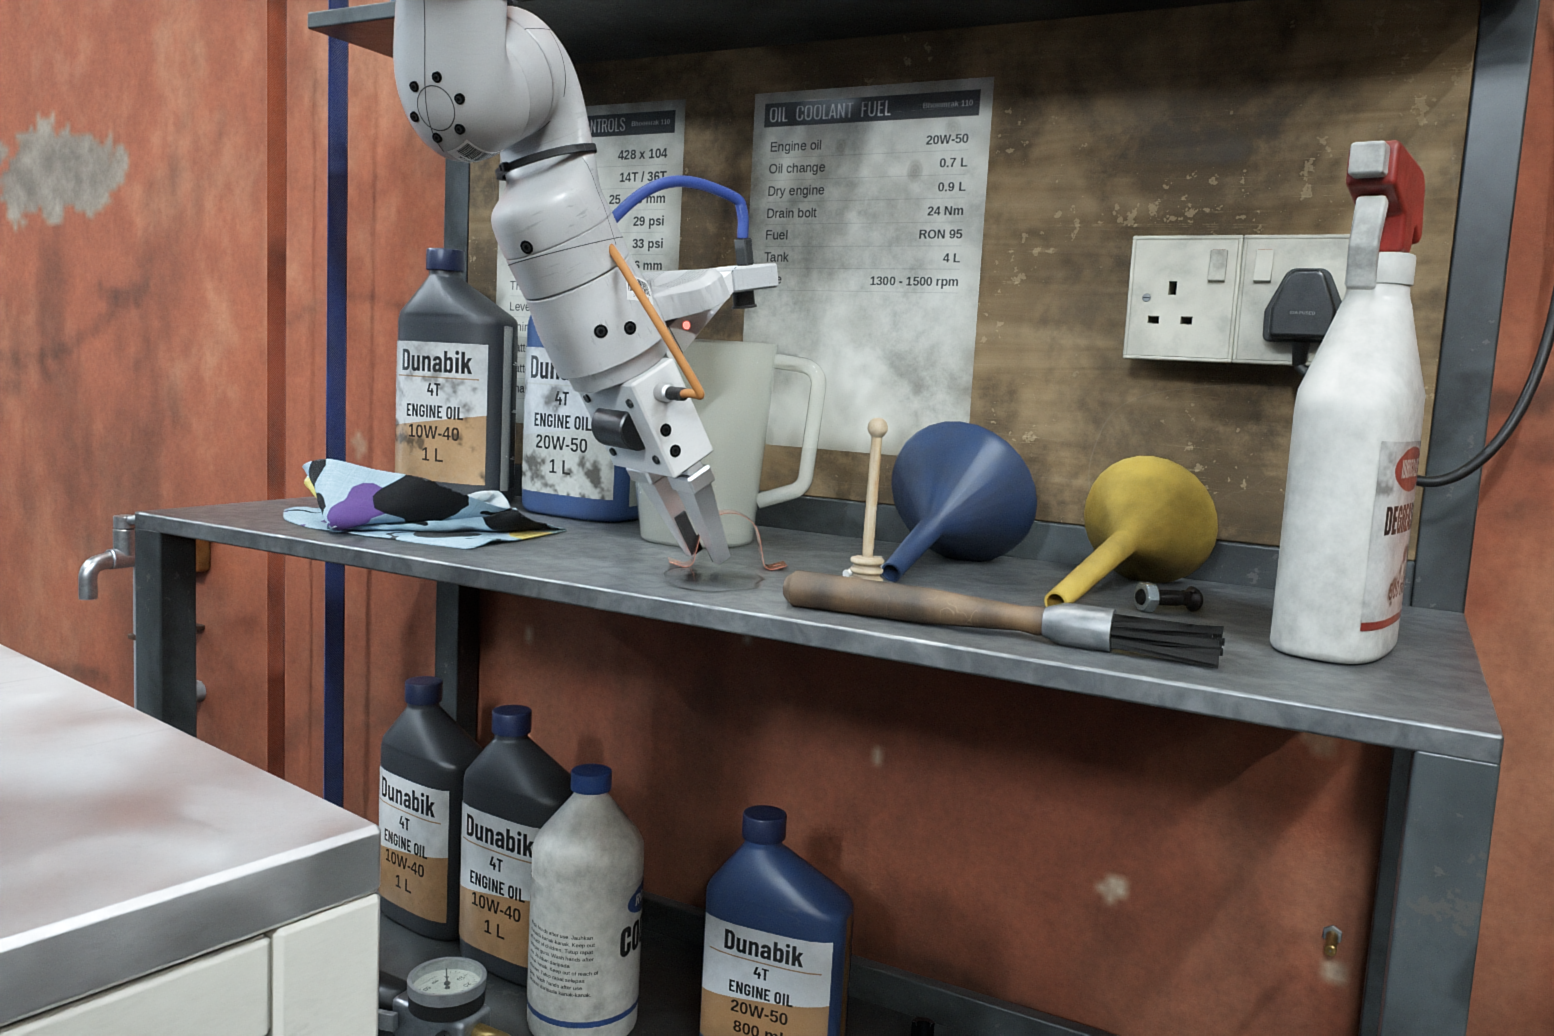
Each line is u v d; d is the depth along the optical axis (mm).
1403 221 611
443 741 1068
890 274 952
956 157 918
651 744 1143
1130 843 929
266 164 1336
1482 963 819
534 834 981
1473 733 494
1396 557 611
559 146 687
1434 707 528
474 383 1034
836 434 986
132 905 220
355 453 1304
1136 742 921
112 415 1506
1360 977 857
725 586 729
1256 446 831
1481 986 820
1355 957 858
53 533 1587
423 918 1074
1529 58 738
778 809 913
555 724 1198
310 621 1359
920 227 937
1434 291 773
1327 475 595
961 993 972
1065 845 954
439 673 1221
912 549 791
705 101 1021
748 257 776
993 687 973
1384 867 812
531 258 676
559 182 671
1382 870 813
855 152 958
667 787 1137
